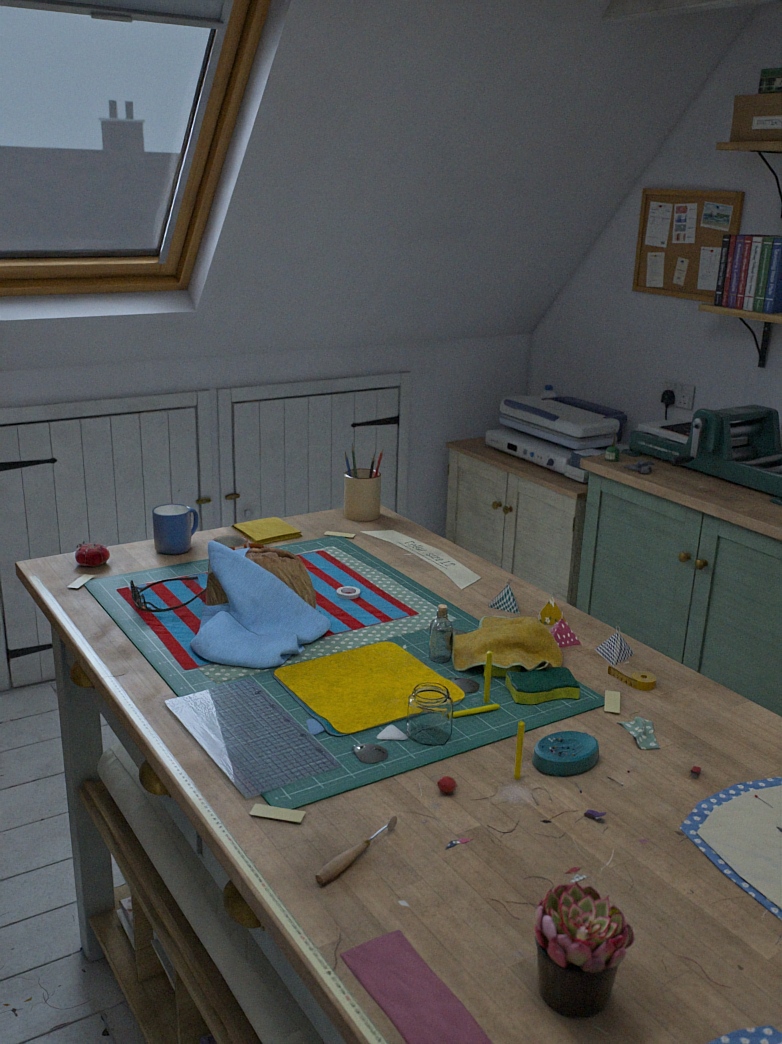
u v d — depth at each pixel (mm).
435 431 4117
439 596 2001
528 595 2026
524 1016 1006
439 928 1121
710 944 1109
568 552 3477
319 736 1489
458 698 1601
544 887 1191
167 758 1427
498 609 1956
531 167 3314
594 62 3016
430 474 4170
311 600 1836
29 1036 2082
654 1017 1010
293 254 3211
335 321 3607
